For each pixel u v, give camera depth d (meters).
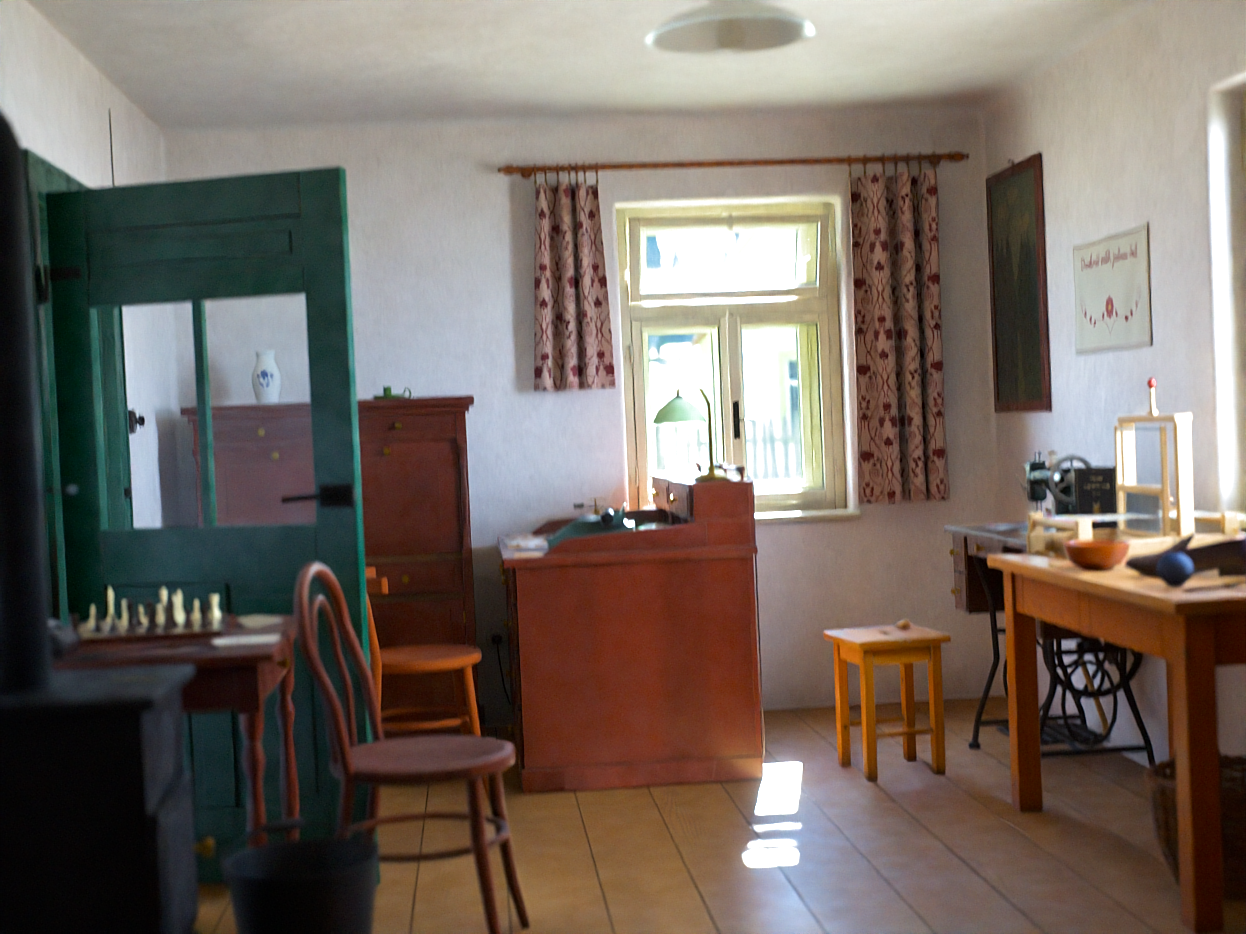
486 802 5.189
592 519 5.385
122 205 4.339
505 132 6.463
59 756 2.674
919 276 6.586
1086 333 5.624
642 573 5.292
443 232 6.456
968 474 6.673
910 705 5.532
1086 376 5.661
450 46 5.184
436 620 6.042
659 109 6.381
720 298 6.655
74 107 4.947
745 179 6.560
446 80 5.683
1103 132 5.413
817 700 6.639
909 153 6.618
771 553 6.607
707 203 6.621
